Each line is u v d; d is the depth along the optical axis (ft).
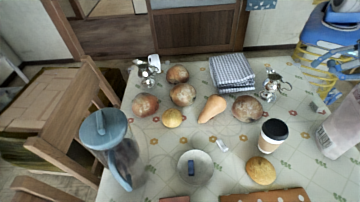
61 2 9.340
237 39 6.551
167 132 2.040
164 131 2.052
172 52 7.004
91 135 1.100
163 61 6.850
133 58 7.128
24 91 3.931
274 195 1.531
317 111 2.059
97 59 7.281
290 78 2.473
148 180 1.705
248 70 2.271
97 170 2.276
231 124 2.050
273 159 1.752
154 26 6.256
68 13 9.743
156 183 1.682
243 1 5.621
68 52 6.916
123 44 7.897
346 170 1.638
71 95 2.007
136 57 7.158
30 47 6.753
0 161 4.541
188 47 6.849
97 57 7.378
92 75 2.412
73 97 2.033
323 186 1.565
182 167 1.734
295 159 1.736
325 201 1.491
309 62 3.460
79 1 9.693
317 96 2.230
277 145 1.616
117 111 1.215
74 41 6.687
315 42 2.557
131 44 7.848
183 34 6.504
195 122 2.103
